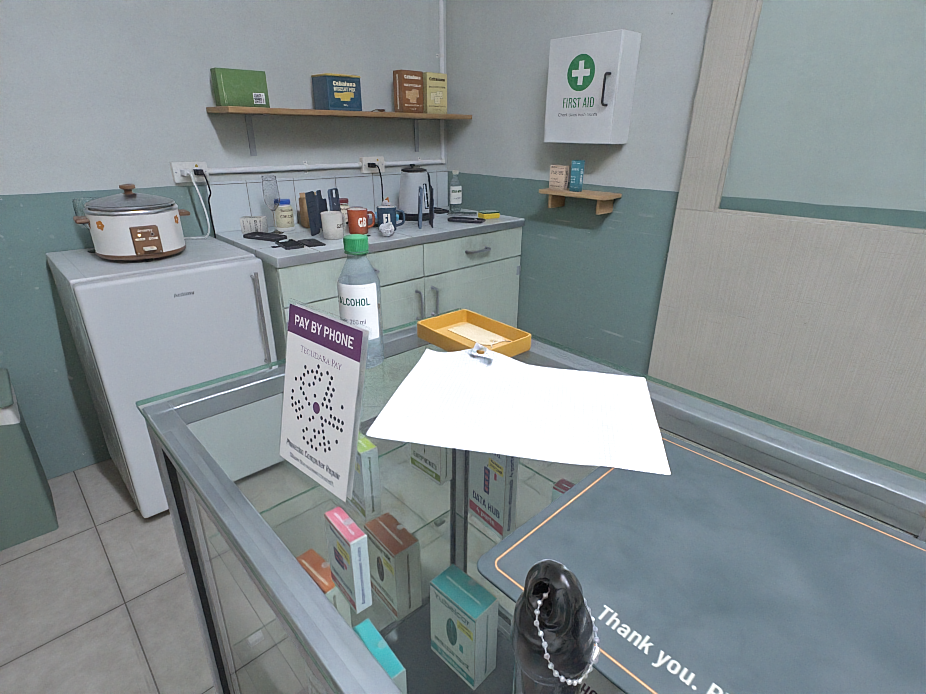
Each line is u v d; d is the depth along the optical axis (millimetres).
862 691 294
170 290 1514
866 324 1544
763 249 1690
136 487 1617
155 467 1636
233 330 1675
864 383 1587
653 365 2094
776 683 296
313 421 440
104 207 1504
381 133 2423
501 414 569
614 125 1889
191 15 1800
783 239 1641
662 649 313
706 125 1718
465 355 683
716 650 314
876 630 329
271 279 1755
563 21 2045
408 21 2354
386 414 564
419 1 2362
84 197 1745
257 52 1970
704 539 397
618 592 351
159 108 1813
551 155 2244
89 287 1381
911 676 302
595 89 1885
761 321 1752
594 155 2095
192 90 1864
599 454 498
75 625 1367
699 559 378
